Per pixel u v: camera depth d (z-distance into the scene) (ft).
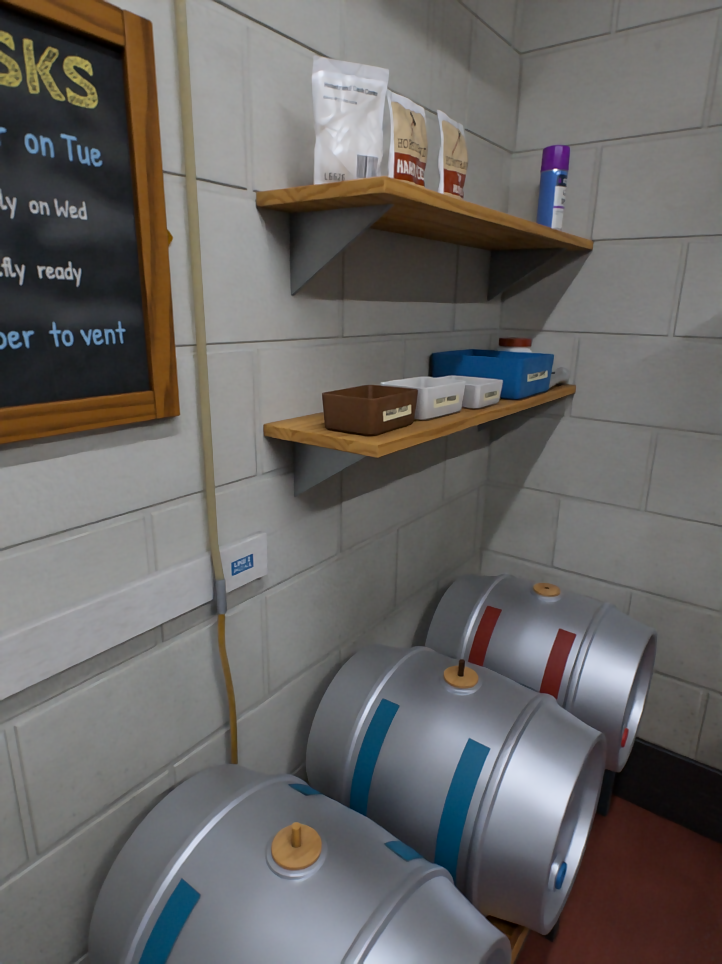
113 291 2.479
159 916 2.479
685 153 4.456
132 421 2.619
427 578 5.388
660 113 4.493
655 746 5.621
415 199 2.780
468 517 5.868
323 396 3.144
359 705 3.759
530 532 5.880
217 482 3.170
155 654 3.049
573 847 3.841
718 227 4.436
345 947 2.229
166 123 2.561
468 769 3.270
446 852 3.231
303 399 3.592
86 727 2.796
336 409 3.121
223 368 3.060
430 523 5.234
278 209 3.090
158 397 2.701
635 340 4.943
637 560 5.327
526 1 4.857
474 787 3.217
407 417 3.316
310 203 2.885
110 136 2.351
